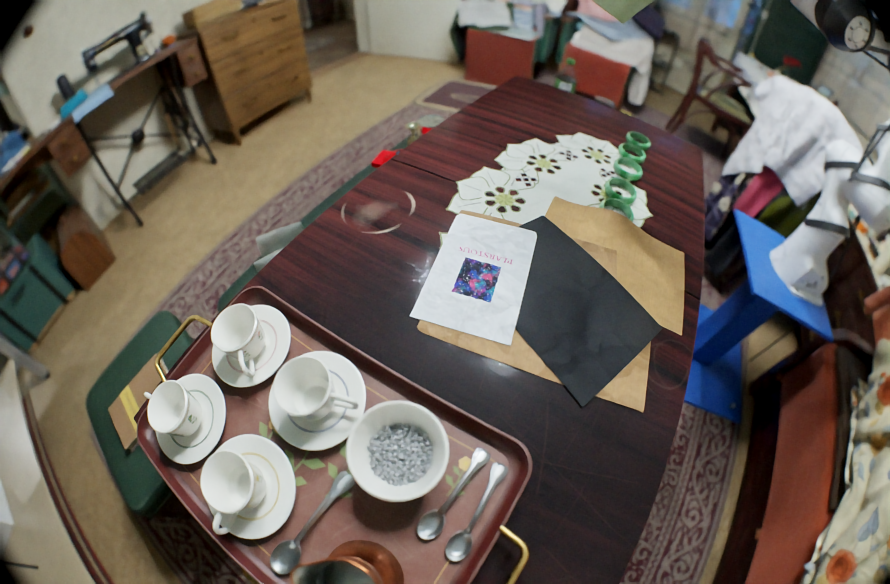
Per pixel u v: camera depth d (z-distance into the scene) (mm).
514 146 643
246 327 380
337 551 247
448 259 467
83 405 838
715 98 1435
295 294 436
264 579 235
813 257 527
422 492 263
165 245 1298
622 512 295
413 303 432
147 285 1167
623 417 354
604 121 751
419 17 2232
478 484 313
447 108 1929
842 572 202
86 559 519
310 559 261
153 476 427
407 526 288
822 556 285
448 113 1900
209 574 624
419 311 422
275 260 468
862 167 332
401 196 546
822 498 395
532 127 697
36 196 906
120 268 1222
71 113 747
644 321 422
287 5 1399
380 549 263
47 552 347
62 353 943
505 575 265
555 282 450
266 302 420
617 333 411
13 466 443
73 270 1026
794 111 628
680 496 786
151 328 591
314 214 780
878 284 572
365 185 562
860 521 230
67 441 742
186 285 1163
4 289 691
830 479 401
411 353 395
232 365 362
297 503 292
